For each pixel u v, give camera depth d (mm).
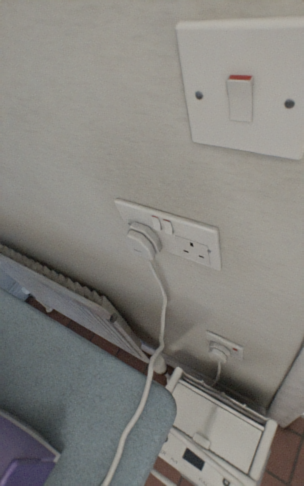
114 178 371
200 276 465
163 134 270
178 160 287
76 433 401
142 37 208
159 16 191
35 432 407
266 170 242
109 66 242
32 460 333
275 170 237
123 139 304
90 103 287
